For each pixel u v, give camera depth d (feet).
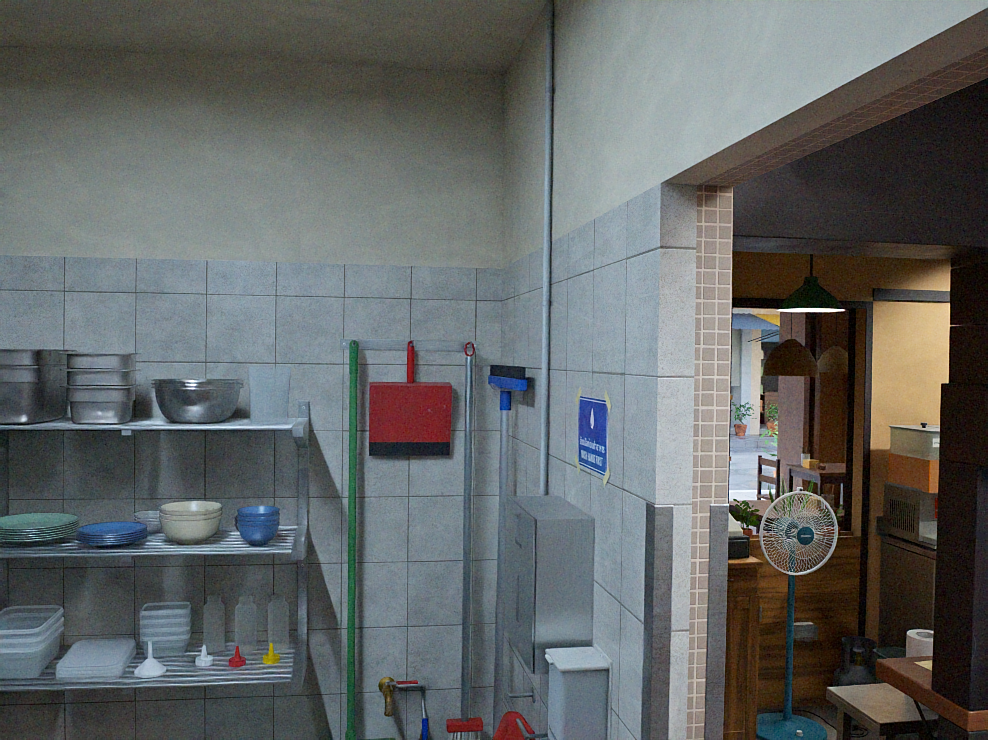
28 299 8.095
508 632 6.197
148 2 7.024
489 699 8.871
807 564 14.926
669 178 4.304
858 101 2.960
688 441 4.463
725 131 3.660
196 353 8.352
